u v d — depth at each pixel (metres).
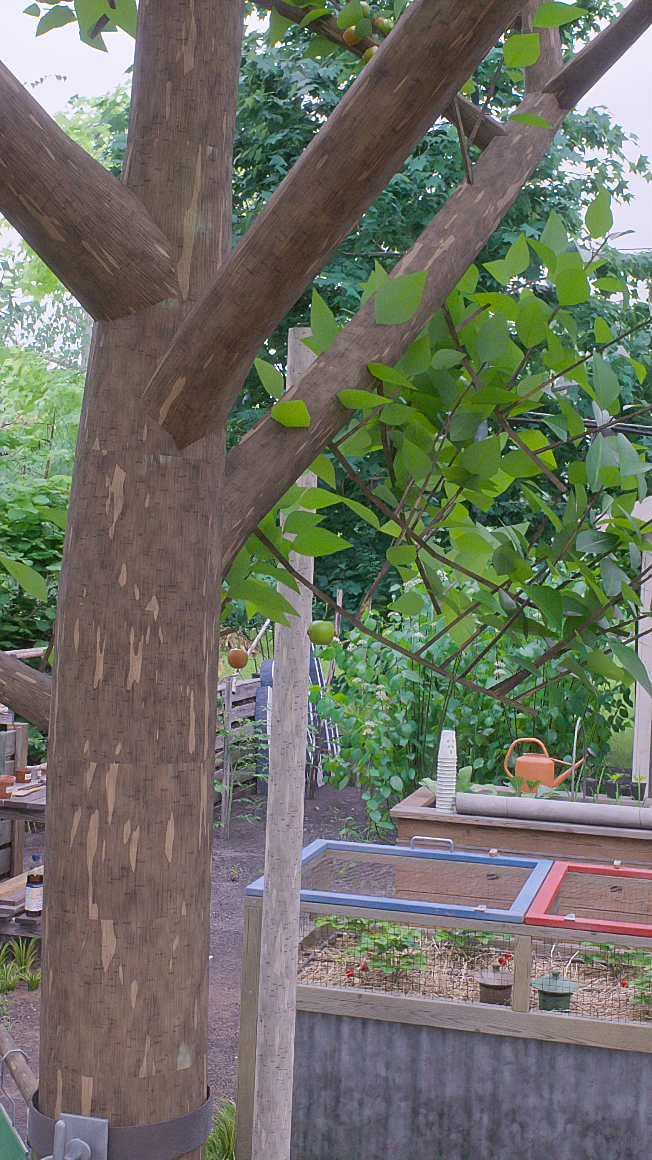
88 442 1.454
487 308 1.964
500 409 1.915
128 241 1.403
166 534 1.435
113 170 12.848
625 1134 4.037
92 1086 1.431
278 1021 2.669
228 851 9.148
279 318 1.383
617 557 14.657
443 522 1.790
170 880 1.451
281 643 2.666
